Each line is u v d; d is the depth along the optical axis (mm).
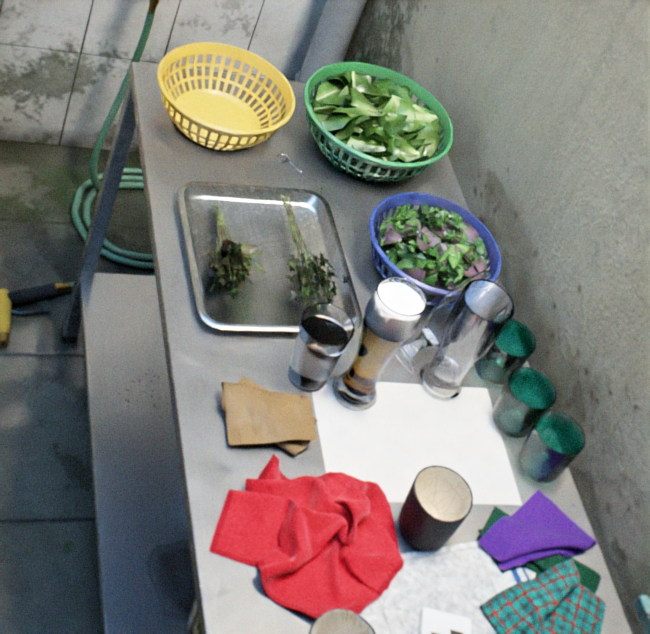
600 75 2001
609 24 1992
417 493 1746
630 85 1919
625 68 1937
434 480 1741
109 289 2634
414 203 2186
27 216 2984
